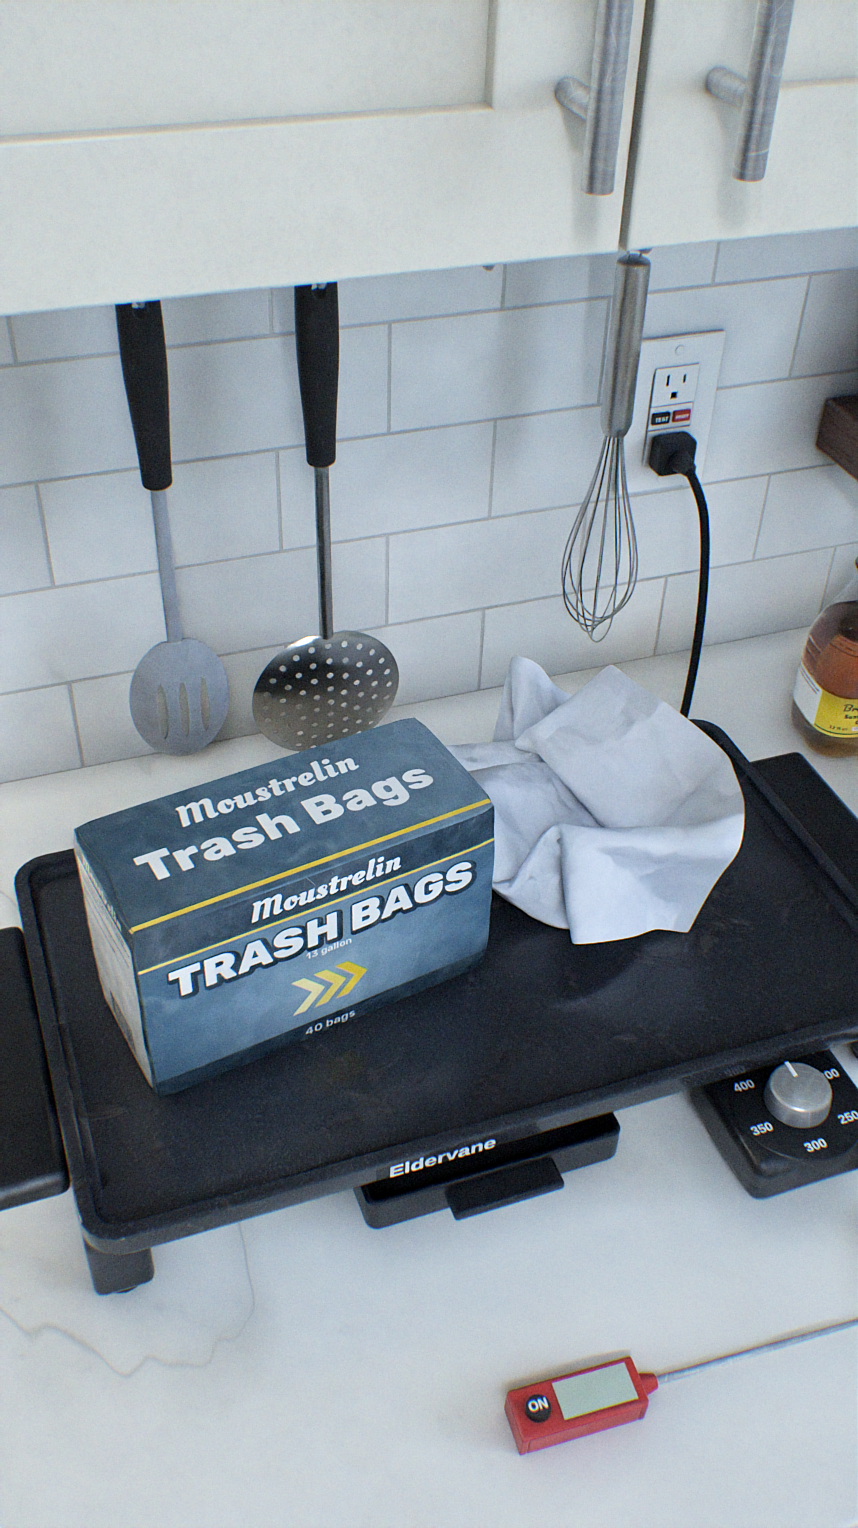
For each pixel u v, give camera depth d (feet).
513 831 2.749
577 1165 2.428
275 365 2.866
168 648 2.940
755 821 2.951
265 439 2.960
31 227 1.556
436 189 1.688
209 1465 2.091
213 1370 2.203
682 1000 2.567
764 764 3.077
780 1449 2.134
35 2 1.447
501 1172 2.357
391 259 1.722
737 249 3.071
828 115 1.806
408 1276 2.336
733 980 2.608
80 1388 2.175
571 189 1.747
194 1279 2.321
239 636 3.241
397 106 1.637
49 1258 2.342
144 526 2.986
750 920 2.728
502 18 1.593
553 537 3.379
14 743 3.208
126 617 3.107
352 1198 2.447
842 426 3.353
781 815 2.922
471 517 3.262
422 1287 2.322
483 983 2.584
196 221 1.614
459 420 3.093
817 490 3.578
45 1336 2.238
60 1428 2.127
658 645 3.718
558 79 1.657
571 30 1.628
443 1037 2.484
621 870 2.591
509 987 2.578
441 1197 2.341
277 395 2.908
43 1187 2.227
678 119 1.739
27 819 3.173
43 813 3.190
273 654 3.306
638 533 3.462
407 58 1.608
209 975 2.243
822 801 2.987
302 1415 2.153
